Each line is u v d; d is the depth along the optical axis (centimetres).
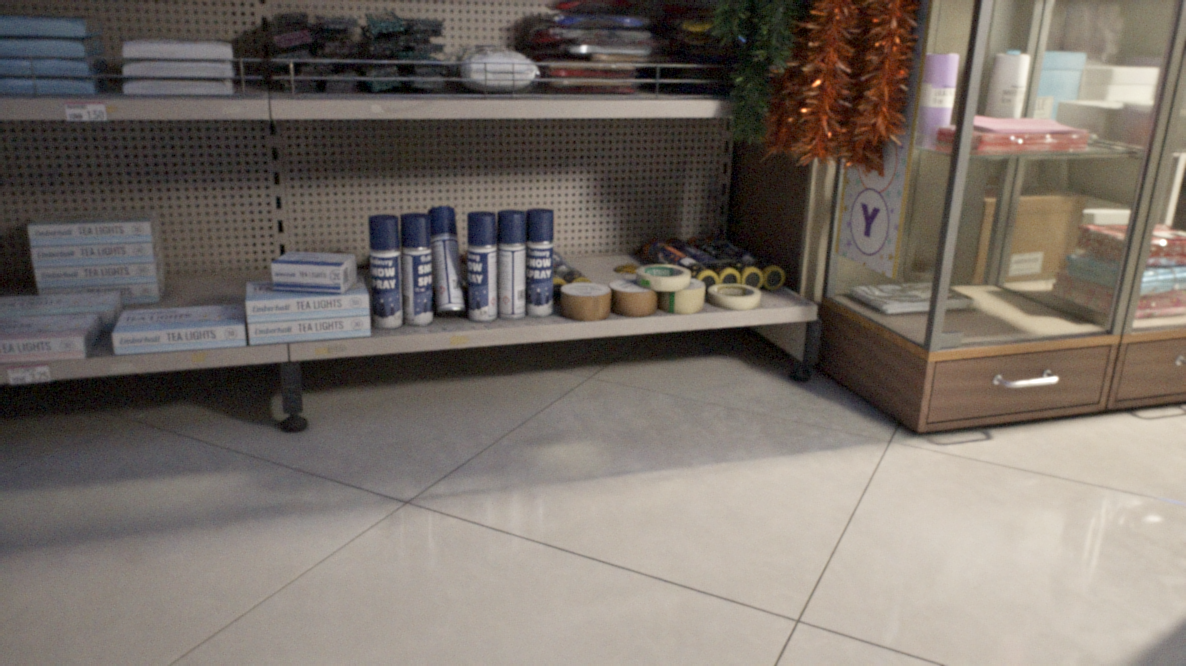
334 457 156.8
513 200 210.1
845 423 176.0
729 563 129.9
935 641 114.9
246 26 183.1
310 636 112.4
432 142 200.7
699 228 226.3
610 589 123.2
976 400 171.9
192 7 179.3
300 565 126.5
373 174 199.0
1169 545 138.0
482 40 197.4
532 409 177.9
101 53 177.1
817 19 166.8
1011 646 114.5
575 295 173.1
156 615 115.4
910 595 124.0
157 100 150.9
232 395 180.2
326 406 176.5
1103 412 184.6
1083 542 138.0
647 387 190.0
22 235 182.4
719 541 135.2
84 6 173.9
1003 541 137.6
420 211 204.5
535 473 153.4
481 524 137.8
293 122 191.0
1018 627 118.1
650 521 140.0
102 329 161.1
